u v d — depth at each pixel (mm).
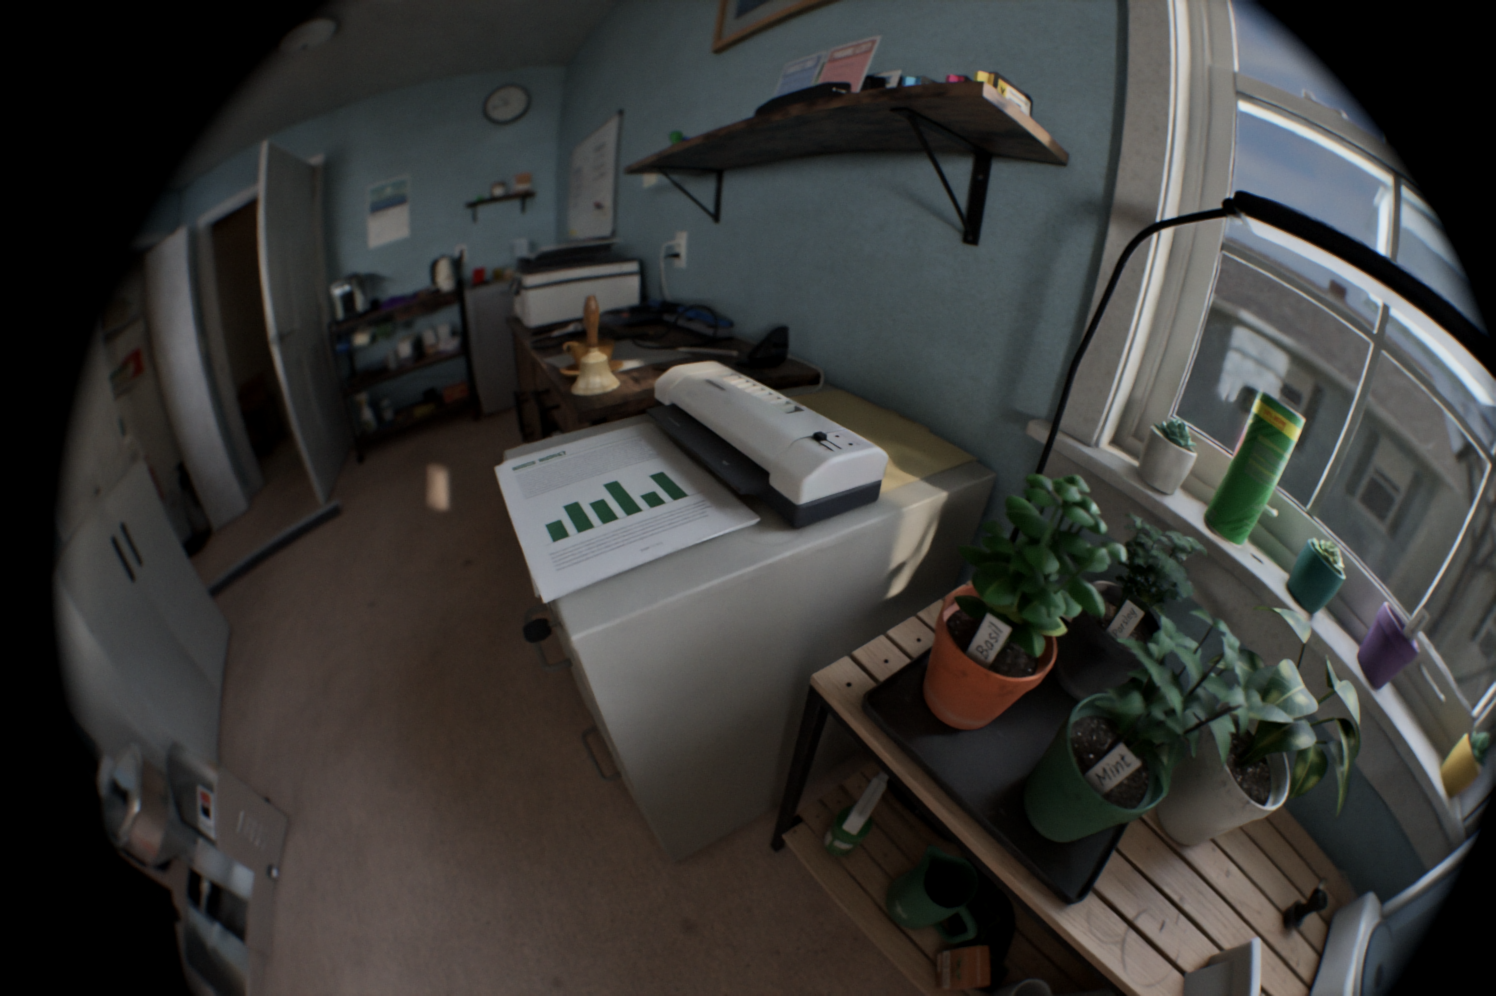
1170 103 171
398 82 730
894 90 283
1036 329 492
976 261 514
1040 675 329
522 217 2008
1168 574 307
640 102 966
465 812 761
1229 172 206
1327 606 293
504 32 744
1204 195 257
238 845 320
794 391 772
